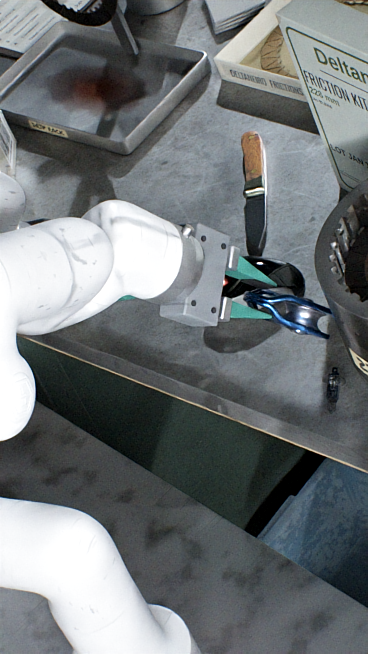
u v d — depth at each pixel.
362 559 2.701
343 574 2.694
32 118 2.362
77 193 2.258
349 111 1.945
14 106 2.434
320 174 2.125
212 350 1.977
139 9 2.484
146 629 1.699
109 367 2.054
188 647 1.738
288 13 1.926
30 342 2.287
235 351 1.963
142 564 1.933
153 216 1.698
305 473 2.808
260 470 2.721
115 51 2.445
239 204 2.136
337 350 1.912
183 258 1.703
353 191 1.799
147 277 1.682
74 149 2.325
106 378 2.418
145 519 1.977
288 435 1.882
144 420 2.496
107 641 1.672
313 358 1.916
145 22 2.477
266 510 2.758
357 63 1.857
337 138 2.013
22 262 1.504
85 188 2.259
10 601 1.959
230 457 2.659
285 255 2.045
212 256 1.762
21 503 1.657
